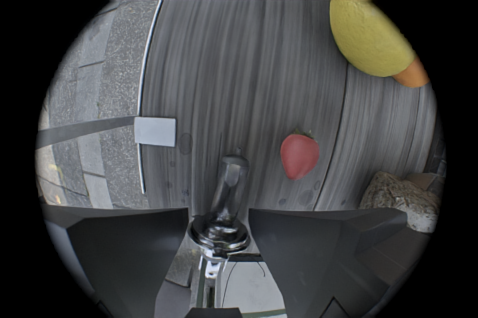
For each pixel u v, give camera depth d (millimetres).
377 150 105
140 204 998
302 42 74
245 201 108
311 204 114
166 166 95
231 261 1061
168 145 88
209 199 105
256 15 67
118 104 752
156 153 92
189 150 93
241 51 76
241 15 67
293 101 87
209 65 77
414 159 116
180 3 59
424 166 124
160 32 66
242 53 76
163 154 92
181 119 86
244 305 697
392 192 64
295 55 78
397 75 65
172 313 689
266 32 72
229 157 82
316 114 91
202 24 67
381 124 97
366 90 87
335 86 85
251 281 894
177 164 95
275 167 101
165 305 717
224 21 68
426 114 96
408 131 102
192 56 74
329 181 109
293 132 94
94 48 573
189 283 1053
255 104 87
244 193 106
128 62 670
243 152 96
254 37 73
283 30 71
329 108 90
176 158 94
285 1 63
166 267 52
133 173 914
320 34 72
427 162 118
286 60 79
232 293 781
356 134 98
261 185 105
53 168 812
